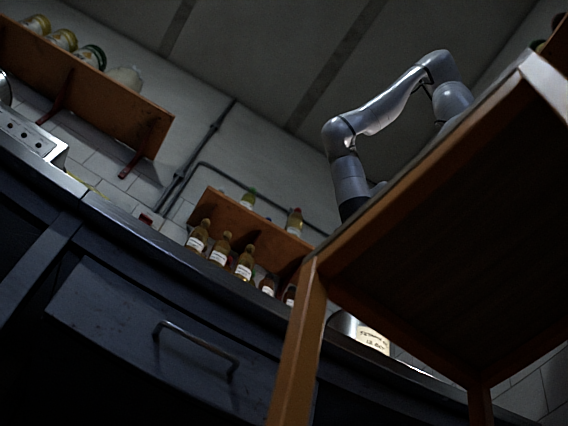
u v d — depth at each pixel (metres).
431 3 2.212
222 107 2.542
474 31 2.239
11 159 0.677
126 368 0.591
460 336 0.572
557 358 0.959
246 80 2.608
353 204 0.959
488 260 0.506
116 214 0.712
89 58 1.834
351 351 0.761
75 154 1.683
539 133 0.420
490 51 2.274
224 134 2.349
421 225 0.497
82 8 2.516
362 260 0.534
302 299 0.487
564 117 0.285
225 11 2.420
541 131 0.419
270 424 0.362
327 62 2.476
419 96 2.483
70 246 0.676
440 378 1.363
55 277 0.800
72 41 1.890
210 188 1.635
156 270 0.722
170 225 1.698
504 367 0.565
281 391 0.388
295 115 2.664
